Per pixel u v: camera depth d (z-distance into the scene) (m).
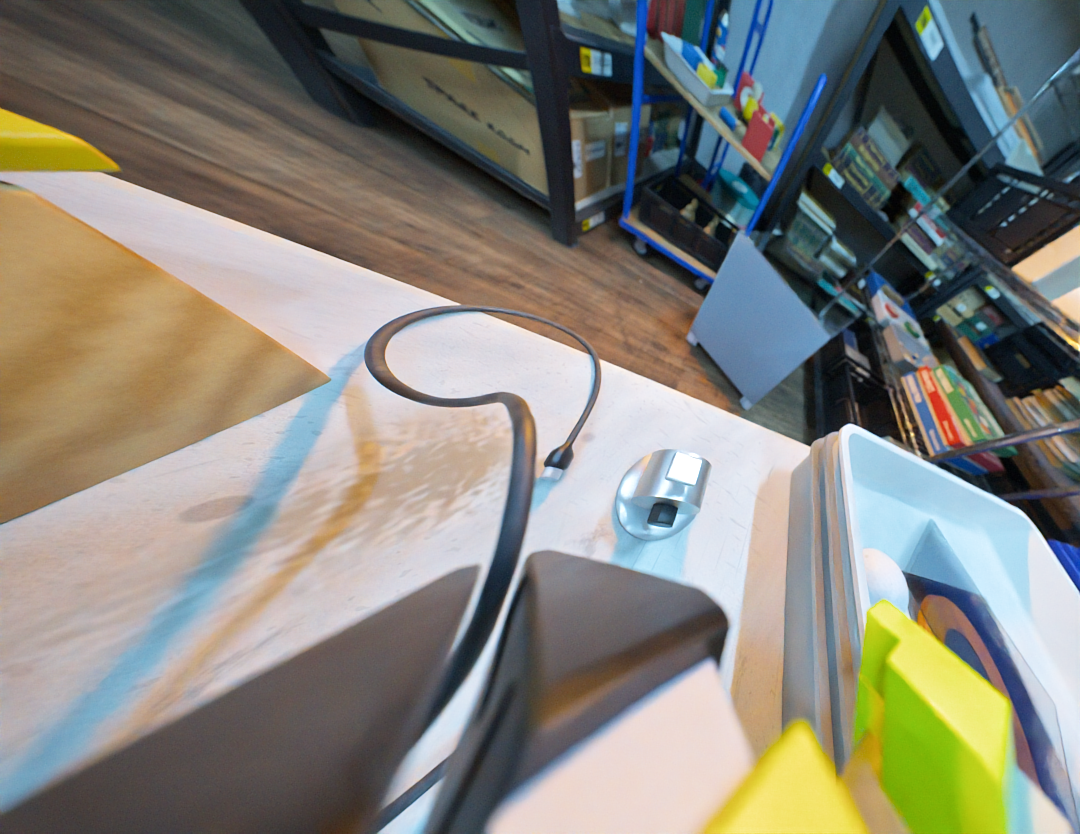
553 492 0.169
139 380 0.114
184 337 0.115
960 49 1.816
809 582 0.192
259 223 0.728
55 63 0.744
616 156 1.317
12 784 0.104
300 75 0.896
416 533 0.140
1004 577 0.351
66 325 0.102
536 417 0.184
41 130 0.091
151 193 0.167
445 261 0.864
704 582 0.190
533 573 0.061
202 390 0.124
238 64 0.897
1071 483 1.051
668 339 1.191
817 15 1.755
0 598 0.112
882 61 1.849
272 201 0.760
